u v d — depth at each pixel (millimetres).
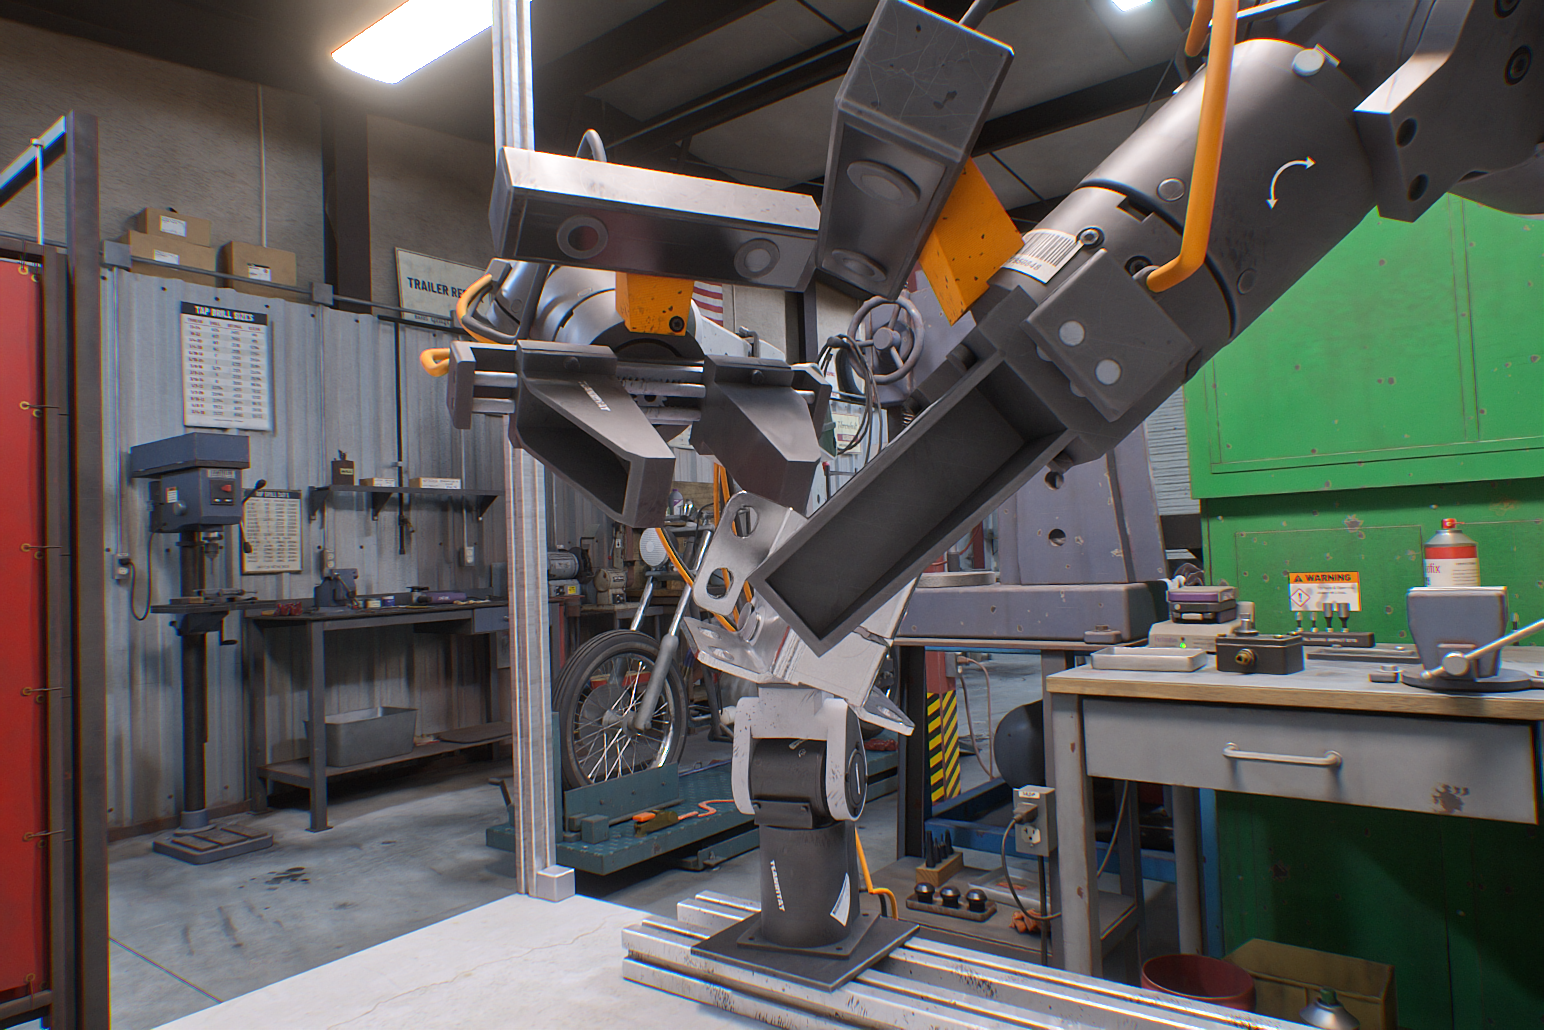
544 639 1033
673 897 3137
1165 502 10503
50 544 2129
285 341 4794
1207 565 1853
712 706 3879
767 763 747
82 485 2175
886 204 239
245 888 3399
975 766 4853
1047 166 7360
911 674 2298
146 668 4249
